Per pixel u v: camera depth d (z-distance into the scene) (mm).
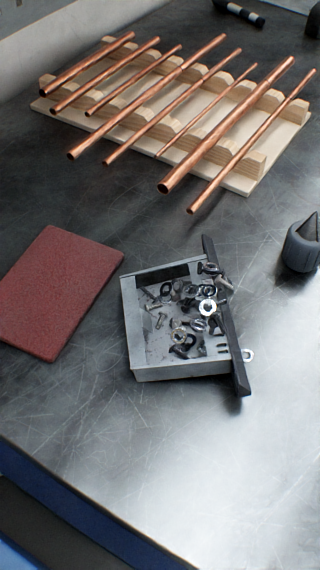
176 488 418
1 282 533
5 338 492
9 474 1045
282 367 493
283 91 796
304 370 491
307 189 651
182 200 630
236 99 752
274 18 976
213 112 734
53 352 485
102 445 439
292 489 419
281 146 690
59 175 652
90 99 701
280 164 680
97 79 725
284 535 394
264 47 890
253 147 686
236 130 708
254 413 462
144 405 465
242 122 721
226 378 484
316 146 709
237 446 443
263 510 407
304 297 545
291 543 390
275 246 589
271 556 383
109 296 538
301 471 429
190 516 403
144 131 656
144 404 465
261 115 735
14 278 537
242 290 548
